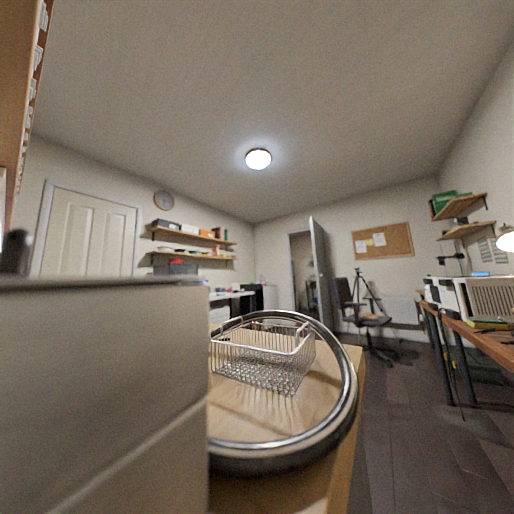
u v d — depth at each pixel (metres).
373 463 0.927
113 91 1.321
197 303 0.109
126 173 2.267
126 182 2.252
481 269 1.907
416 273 2.644
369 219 3.078
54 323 0.061
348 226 3.258
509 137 1.282
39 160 1.666
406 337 2.614
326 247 3.441
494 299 0.777
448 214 2.154
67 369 0.062
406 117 1.658
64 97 1.347
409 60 1.213
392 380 1.639
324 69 1.243
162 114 1.518
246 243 4.196
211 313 2.392
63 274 1.697
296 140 1.874
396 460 0.937
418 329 2.560
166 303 0.093
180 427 0.091
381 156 2.192
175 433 0.088
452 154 2.098
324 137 1.851
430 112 1.617
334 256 3.337
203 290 0.114
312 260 5.634
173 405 0.089
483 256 1.828
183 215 2.877
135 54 1.115
